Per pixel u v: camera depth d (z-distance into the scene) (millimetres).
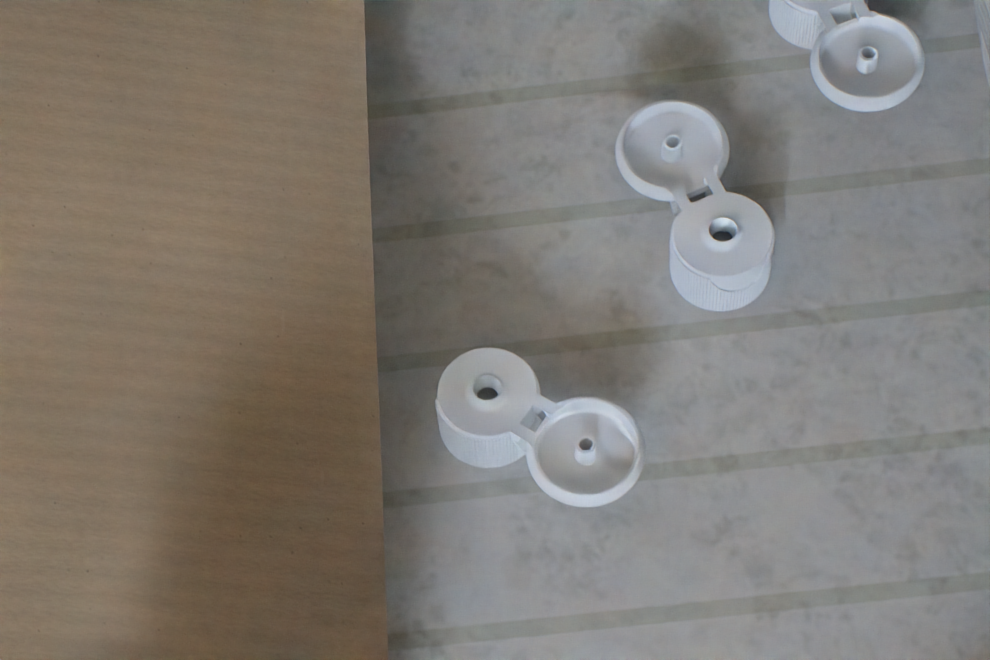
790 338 921
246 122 912
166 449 851
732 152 954
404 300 945
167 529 839
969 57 959
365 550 853
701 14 980
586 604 889
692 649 878
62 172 886
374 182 966
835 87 933
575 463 892
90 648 816
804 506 895
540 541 900
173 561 835
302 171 909
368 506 860
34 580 822
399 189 964
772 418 910
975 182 938
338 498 858
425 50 987
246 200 899
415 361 934
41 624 816
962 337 914
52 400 850
